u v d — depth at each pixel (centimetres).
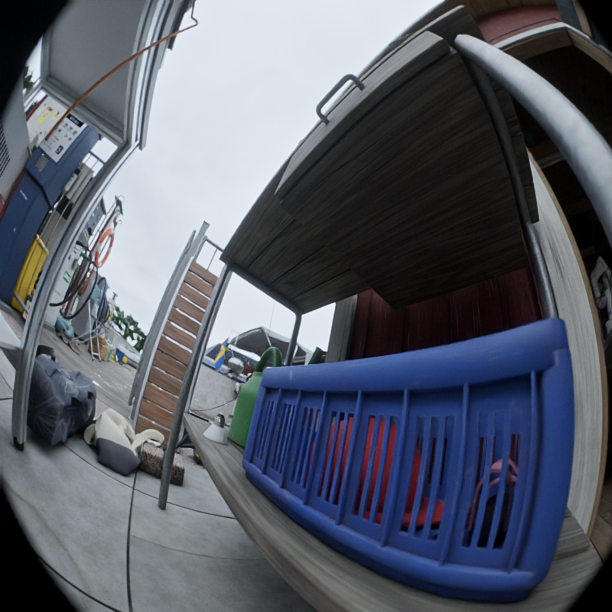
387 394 17.1
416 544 9.6
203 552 36.7
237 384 418.1
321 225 41.9
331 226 41.6
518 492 6.7
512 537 5.5
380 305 78.2
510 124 24.8
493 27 71.0
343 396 20.6
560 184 166.8
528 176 30.0
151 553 24.1
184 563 28.2
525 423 8.2
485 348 11.7
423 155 26.1
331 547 13.8
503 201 26.1
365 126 25.4
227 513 67.3
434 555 8.3
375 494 13.7
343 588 8.3
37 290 20.8
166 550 28.7
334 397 21.5
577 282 25.7
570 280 27.5
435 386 13.5
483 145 21.4
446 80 17.3
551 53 55.5
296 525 17.0
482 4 75.1
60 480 16.4
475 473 25.4
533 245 32.4
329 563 11.2
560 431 5.9
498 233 30.9
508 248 32.3
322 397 22.8
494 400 10.4
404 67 18.2
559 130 5.4
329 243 45.4
